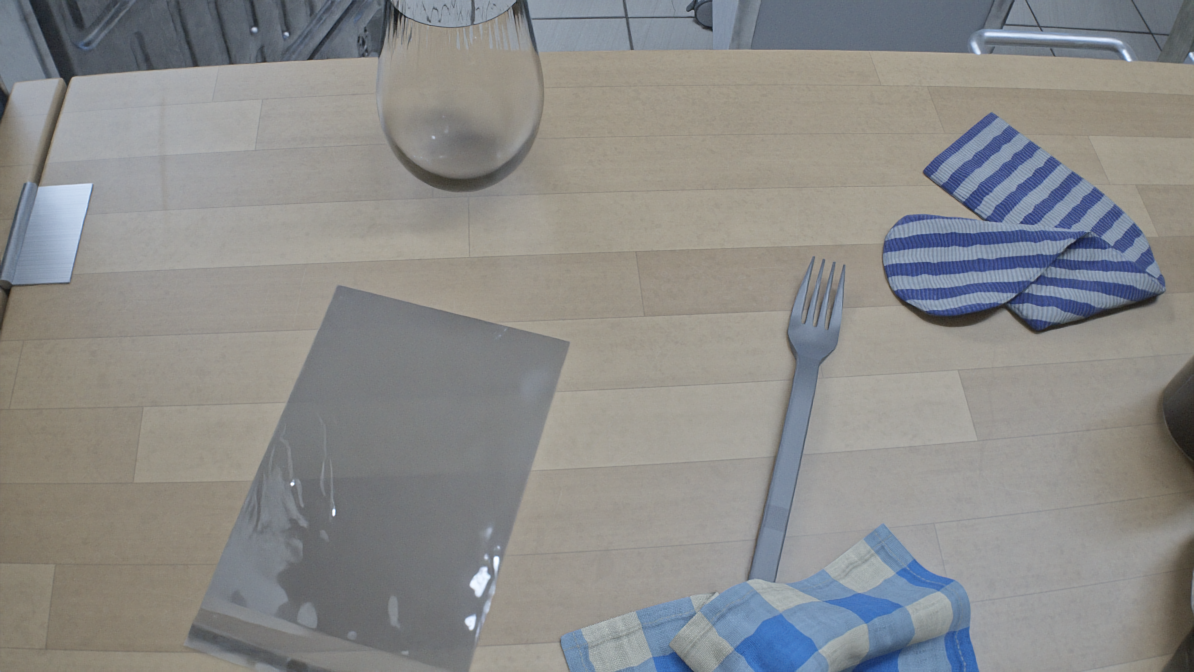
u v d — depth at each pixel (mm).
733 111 639
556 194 595
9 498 472
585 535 483
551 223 583
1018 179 619
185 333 531
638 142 621
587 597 466
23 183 582
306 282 553
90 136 604
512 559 475
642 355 539
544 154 611
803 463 509
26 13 914
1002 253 575
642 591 469
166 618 447
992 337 557
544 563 474
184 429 501
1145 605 472
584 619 461
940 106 654
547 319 548
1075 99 669
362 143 610
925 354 548
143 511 475
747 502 496
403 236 573
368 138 612
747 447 513
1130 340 560
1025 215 601
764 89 652
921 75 670
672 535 485
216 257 559
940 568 481
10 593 446
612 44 2001
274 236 569
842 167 619
